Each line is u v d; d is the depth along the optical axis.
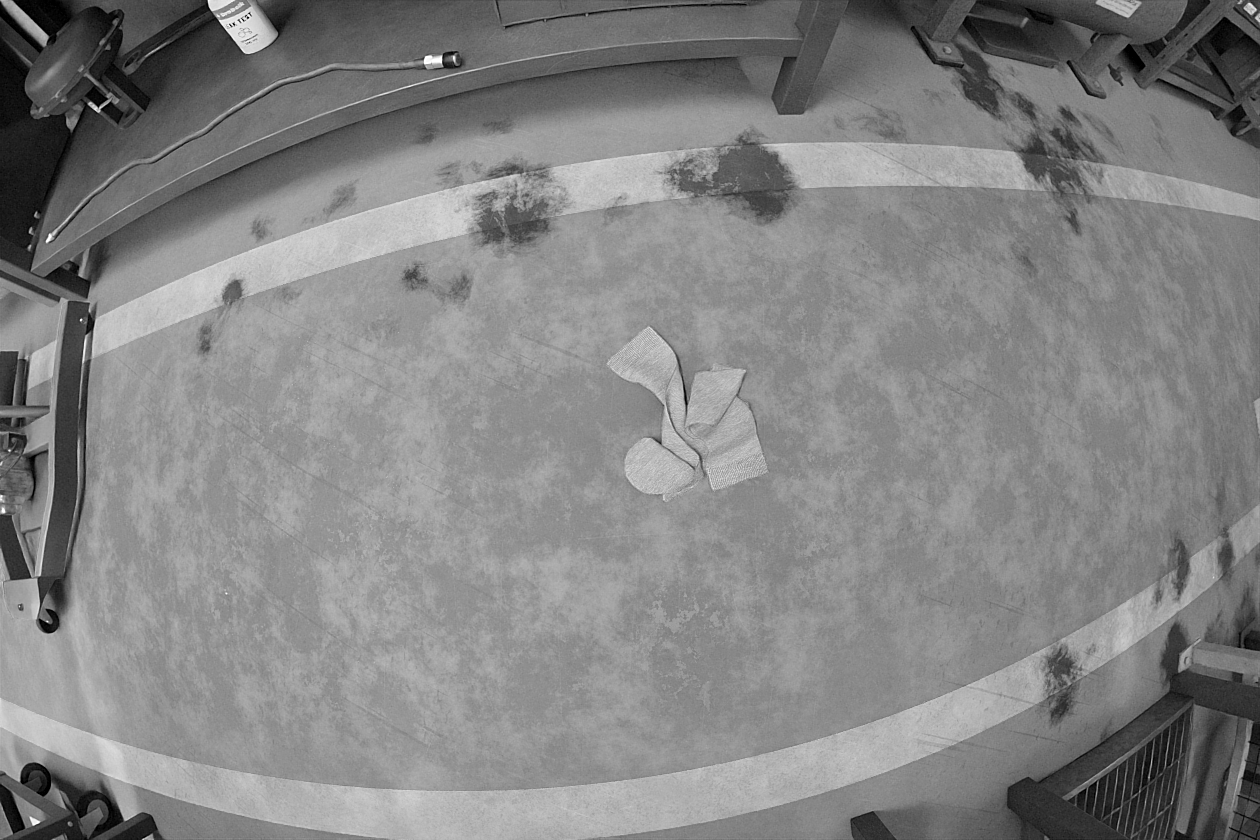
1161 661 0.594
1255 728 0.531
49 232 0.547
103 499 0.629
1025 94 0.829
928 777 0.575
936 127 0.787
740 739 0.593
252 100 0.574
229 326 0.694
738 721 0.598
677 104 0.776
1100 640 0.609
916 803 0.566
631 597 0.630
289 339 0.690
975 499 0.657
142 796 0.513
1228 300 0.753
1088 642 0.609
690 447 0.654
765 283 0.712
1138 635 0.607
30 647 0.549
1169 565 0.631
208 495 0.640
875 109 0.789
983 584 0.633
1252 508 0.650
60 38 0.338
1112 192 0.786
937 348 0.699
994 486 0.661
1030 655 0.609
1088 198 0.777
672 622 0.625
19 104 0.477
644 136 0.760
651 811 0.570
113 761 0.521
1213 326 0.734
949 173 0.765
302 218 0.732
